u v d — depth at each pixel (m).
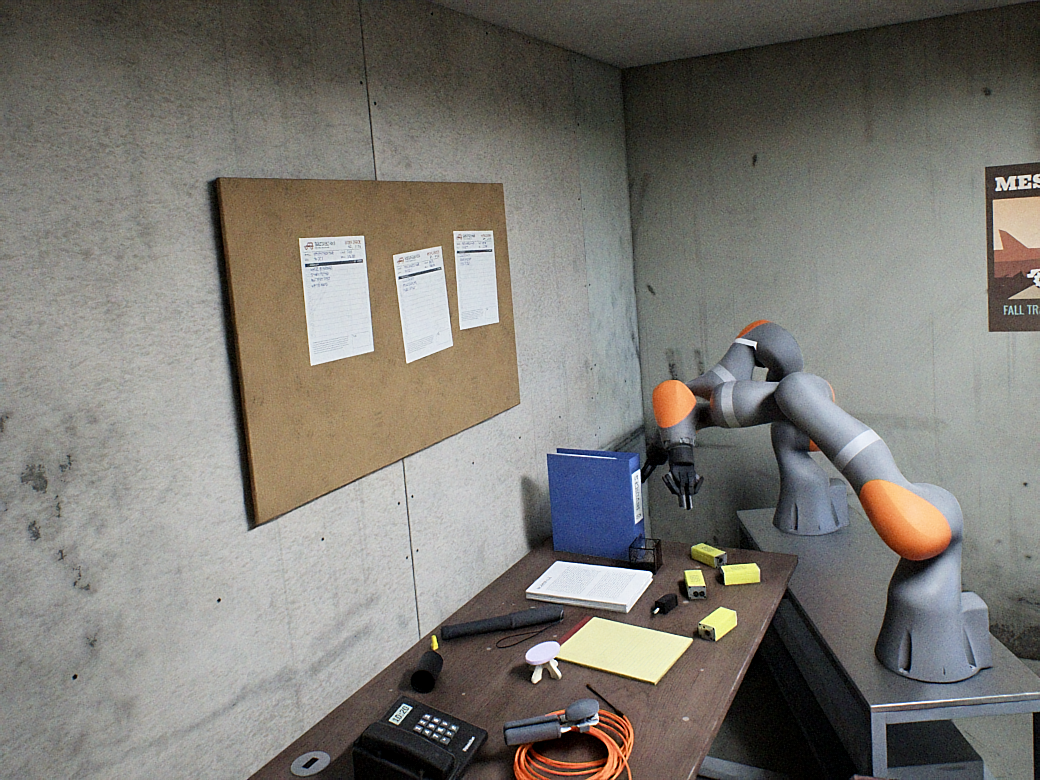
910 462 3.242
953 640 2.003
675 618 2.143
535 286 2.840
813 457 3.408
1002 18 2.923
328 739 1.735
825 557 2.744
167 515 1.542
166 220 1.554
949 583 2.025
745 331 2.808
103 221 1.442
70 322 1.386
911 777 2.126
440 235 2.290
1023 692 1.924
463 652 2.052
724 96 3.390
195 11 1.623
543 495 2.860
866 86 3.147
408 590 2.182
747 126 3.364
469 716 1.779
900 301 3.187
